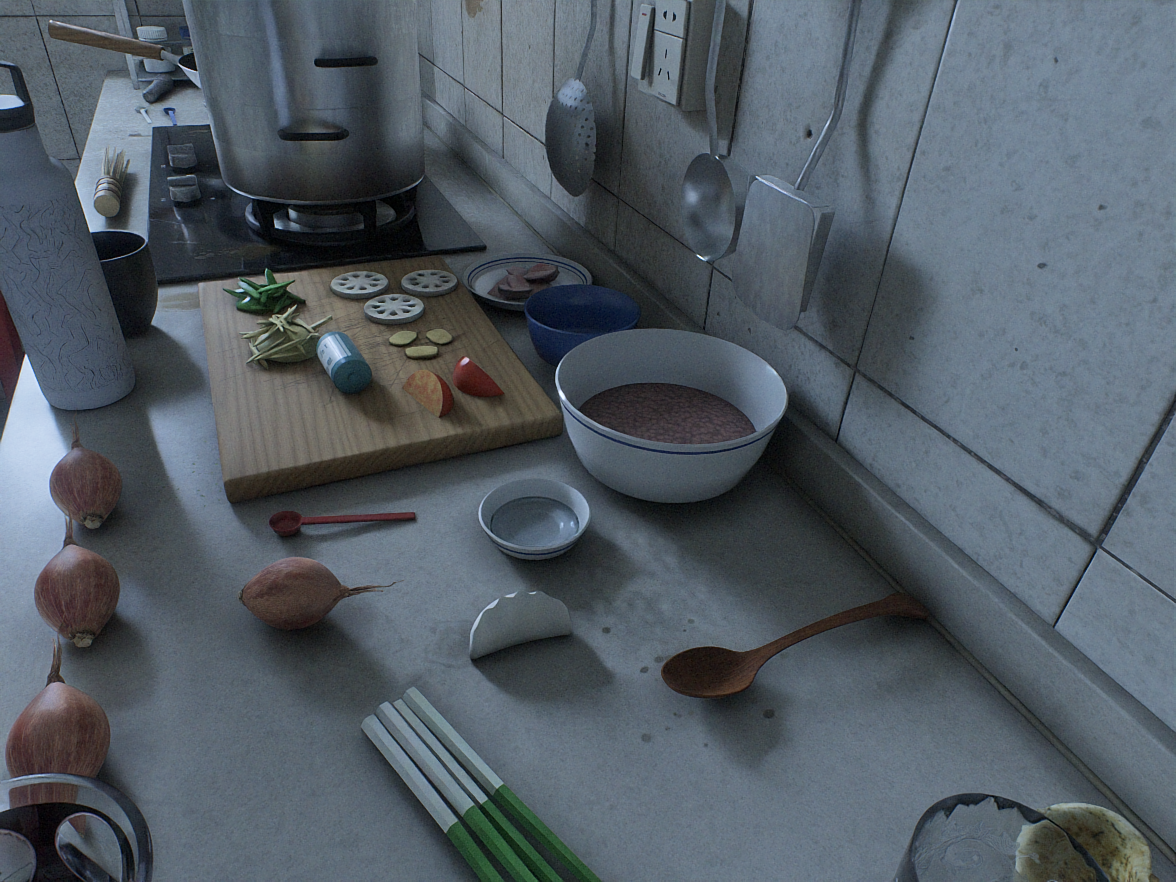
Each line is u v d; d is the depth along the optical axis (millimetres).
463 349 760
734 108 652
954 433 503
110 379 681
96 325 655
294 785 410
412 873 377
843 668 491
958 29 445
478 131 1304
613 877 380
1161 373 379
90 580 470
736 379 674
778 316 579
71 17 1755
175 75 1725
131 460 629
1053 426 437
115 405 692
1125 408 398
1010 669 475
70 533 497
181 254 954
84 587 466
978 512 497
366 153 942
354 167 942
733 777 426
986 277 459
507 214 1148
